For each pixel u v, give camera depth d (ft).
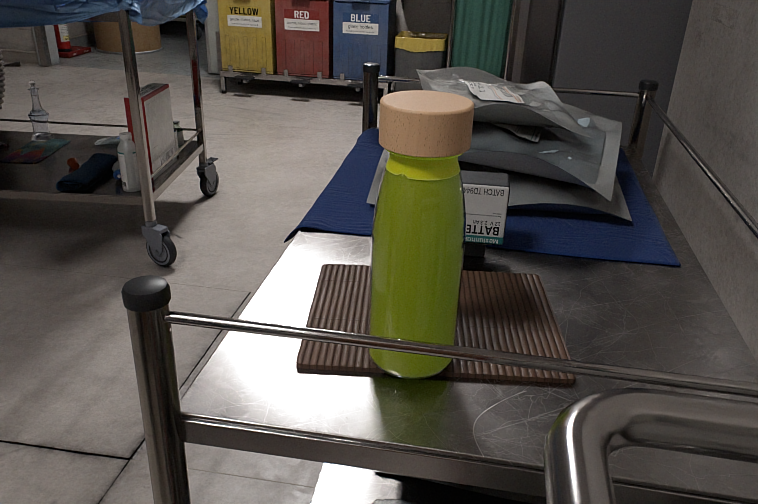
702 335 1.869
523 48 4.099
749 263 2.477
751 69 2.666
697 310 1.992
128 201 7.685
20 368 6.134
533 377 1.645
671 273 2.202
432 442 1.444
